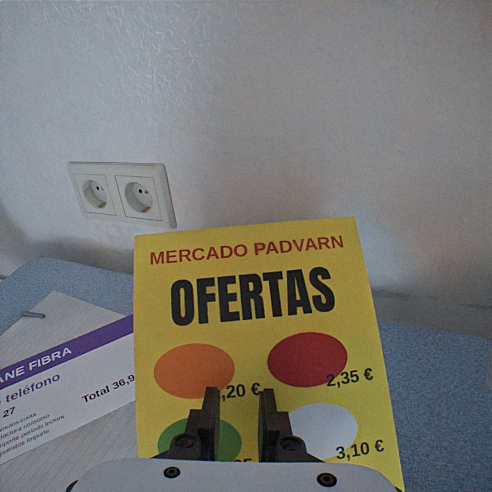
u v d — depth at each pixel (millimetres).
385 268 361
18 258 607
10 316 352
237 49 289
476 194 288
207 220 405
